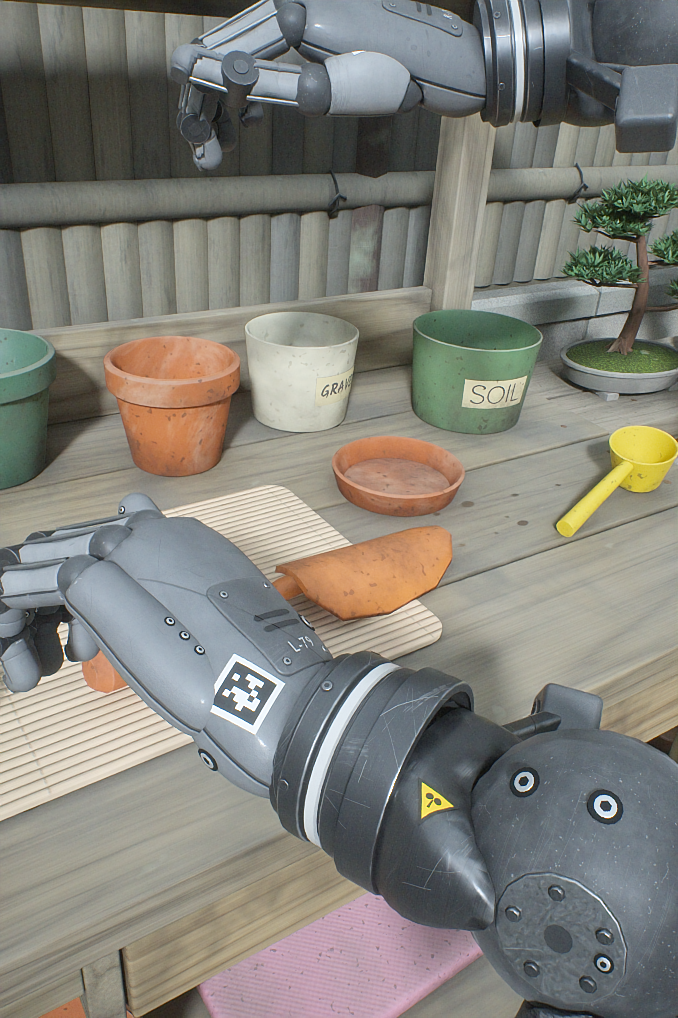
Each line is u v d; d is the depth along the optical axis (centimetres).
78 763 43.4
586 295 137.9
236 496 68.8
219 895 40.5
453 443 81.5
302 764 23.0
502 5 38.2
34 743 44.4
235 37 37.8
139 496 35.4
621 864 18.9
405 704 22.8
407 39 37.7
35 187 88.7
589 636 56.2
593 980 18.9
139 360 73.9
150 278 100.9
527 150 122.7
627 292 143.1
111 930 37.3
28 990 36.1
